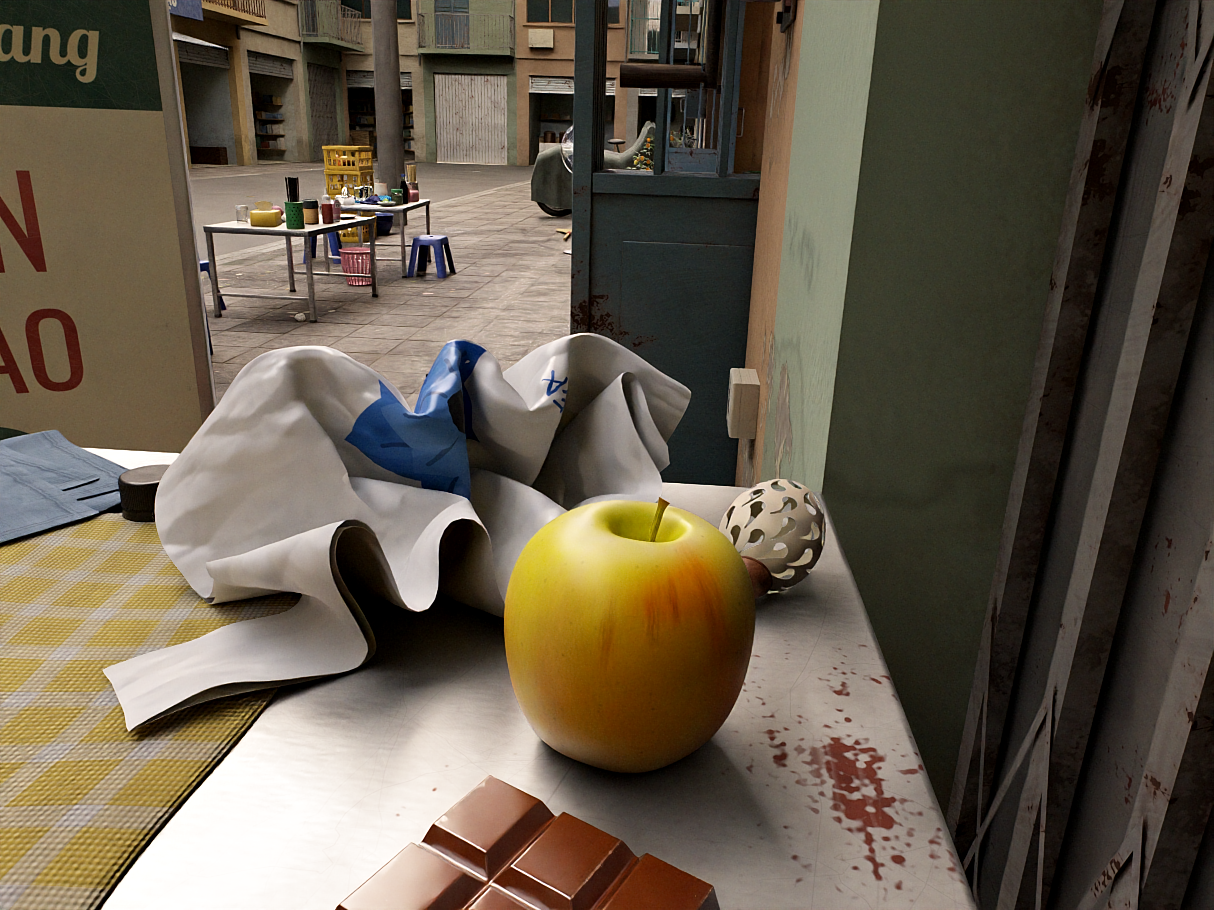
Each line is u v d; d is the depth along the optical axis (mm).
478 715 293
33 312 930
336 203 4816
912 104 534
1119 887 422
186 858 232
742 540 360
